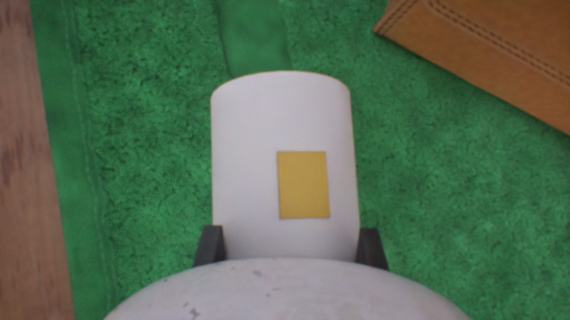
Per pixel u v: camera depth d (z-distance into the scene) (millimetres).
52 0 134
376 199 152
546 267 168
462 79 174
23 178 126
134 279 125
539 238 169
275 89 107
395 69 166
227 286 64
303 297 60
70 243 122
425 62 170
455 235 159
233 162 108
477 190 165
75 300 120
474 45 151
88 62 134
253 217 102
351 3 166
